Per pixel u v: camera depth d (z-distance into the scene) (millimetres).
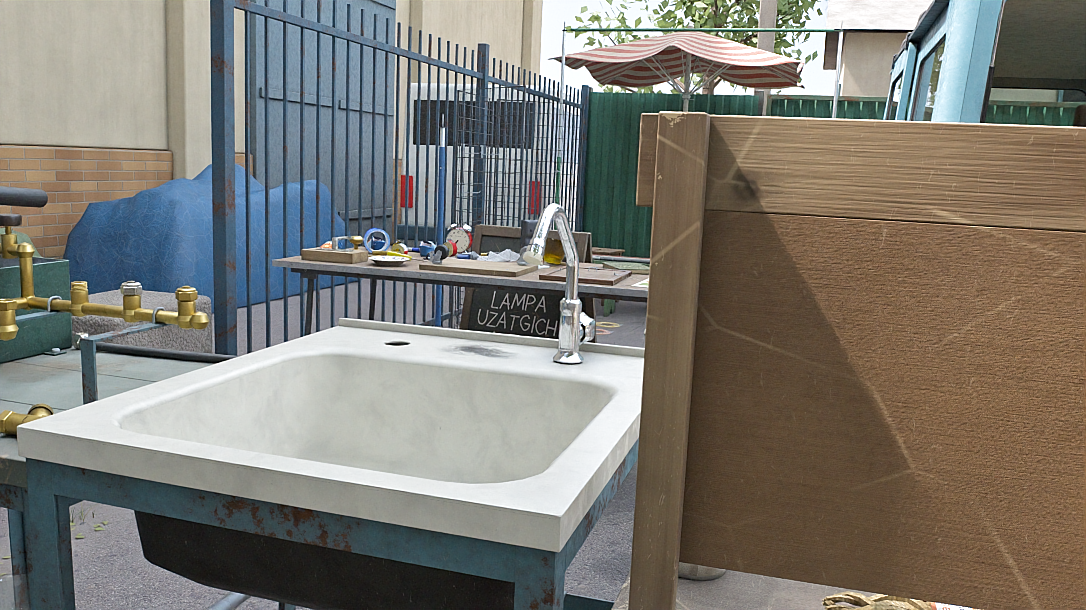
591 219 8103
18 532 1496
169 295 3135
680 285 549
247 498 698
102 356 1323
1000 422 524
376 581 725
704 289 565
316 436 1113
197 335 3104
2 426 929
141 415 843
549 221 1005
